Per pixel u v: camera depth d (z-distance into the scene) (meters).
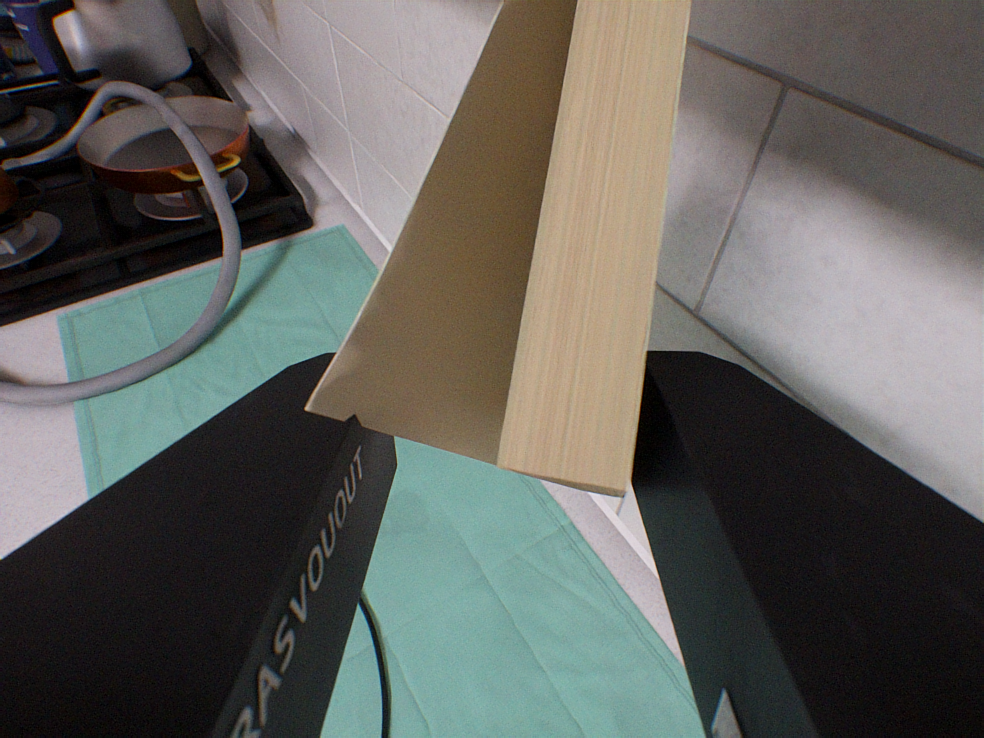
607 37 0.070
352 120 0.558
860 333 0.188
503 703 0.326
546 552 0.387
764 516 0.059
